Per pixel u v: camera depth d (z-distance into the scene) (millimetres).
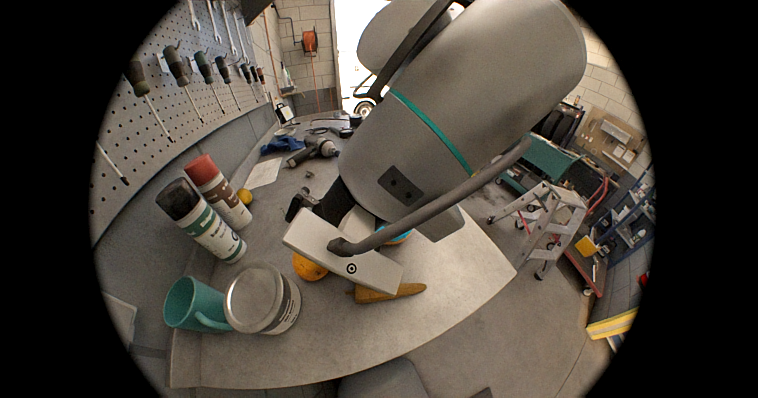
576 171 1499
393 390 302
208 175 206
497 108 54
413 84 68
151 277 95
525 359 514
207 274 208
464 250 274
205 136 277
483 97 53
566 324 559
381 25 84
